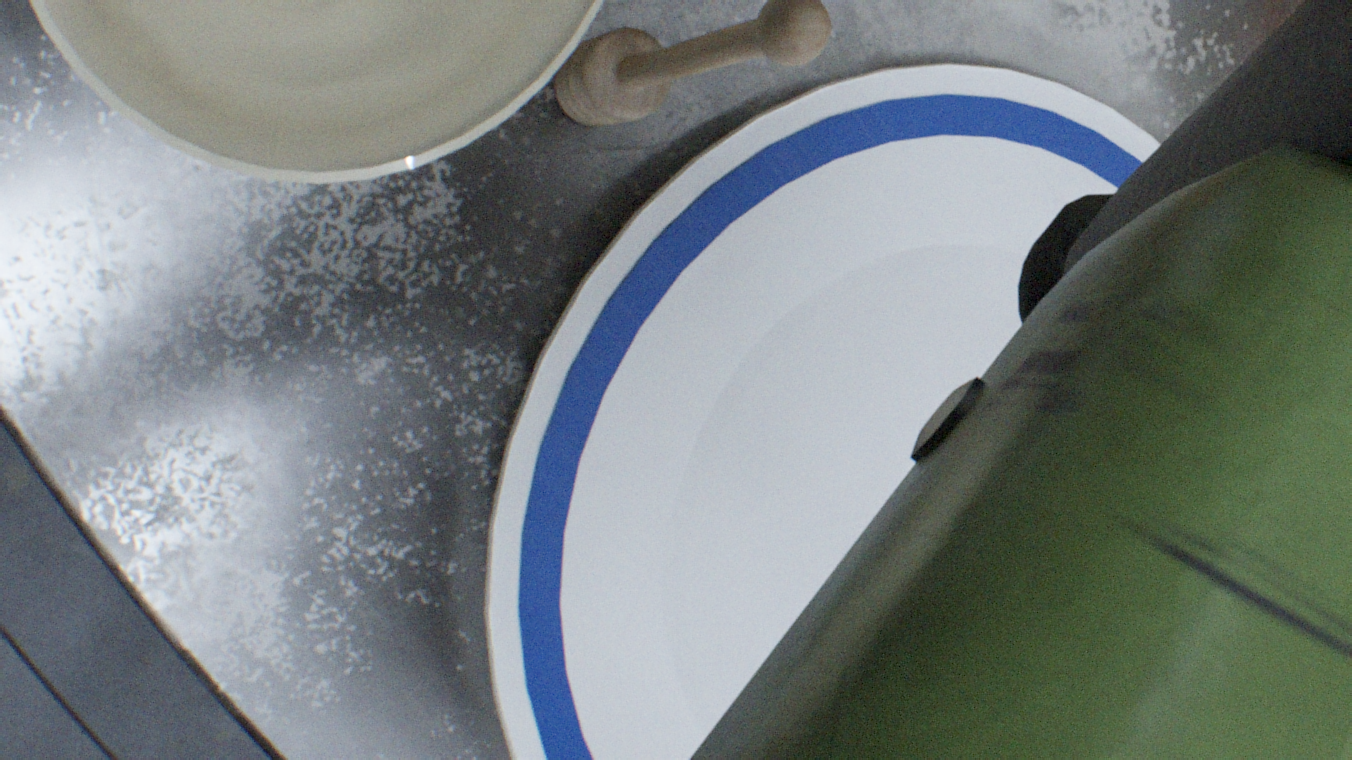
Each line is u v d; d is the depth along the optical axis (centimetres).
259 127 19.6
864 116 30.7
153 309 20.2
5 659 70.5
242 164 17.7
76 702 74.4
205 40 19.9
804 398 30.5
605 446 26.1
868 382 31.8
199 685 82.2
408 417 24.0
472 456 25.0
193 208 20.8
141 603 19.6
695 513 28.2
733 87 29.8
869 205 31.4
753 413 29.4
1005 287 35.0
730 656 28.7
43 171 18.6
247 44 20.7
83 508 18.9
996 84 33.6
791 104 29.1
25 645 71.9
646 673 26.9
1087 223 8.1
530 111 26.2
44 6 15.2
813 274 30.6
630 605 26.7
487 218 25.5
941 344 33.4
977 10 35.1
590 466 25.8
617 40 25.0
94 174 19.3
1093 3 38.1
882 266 32.1
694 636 28.0
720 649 28.5
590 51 24.7
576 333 25.4
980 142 33.5
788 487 30.1
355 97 21.8
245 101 20.1
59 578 74.6
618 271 26.1
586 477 25.7
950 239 33.6
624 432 26.5
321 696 22.1
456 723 24.3
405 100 22.1
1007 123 34.0
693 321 27.9
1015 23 36.0
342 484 22.9
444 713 24.1
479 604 24.9
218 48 20.1
